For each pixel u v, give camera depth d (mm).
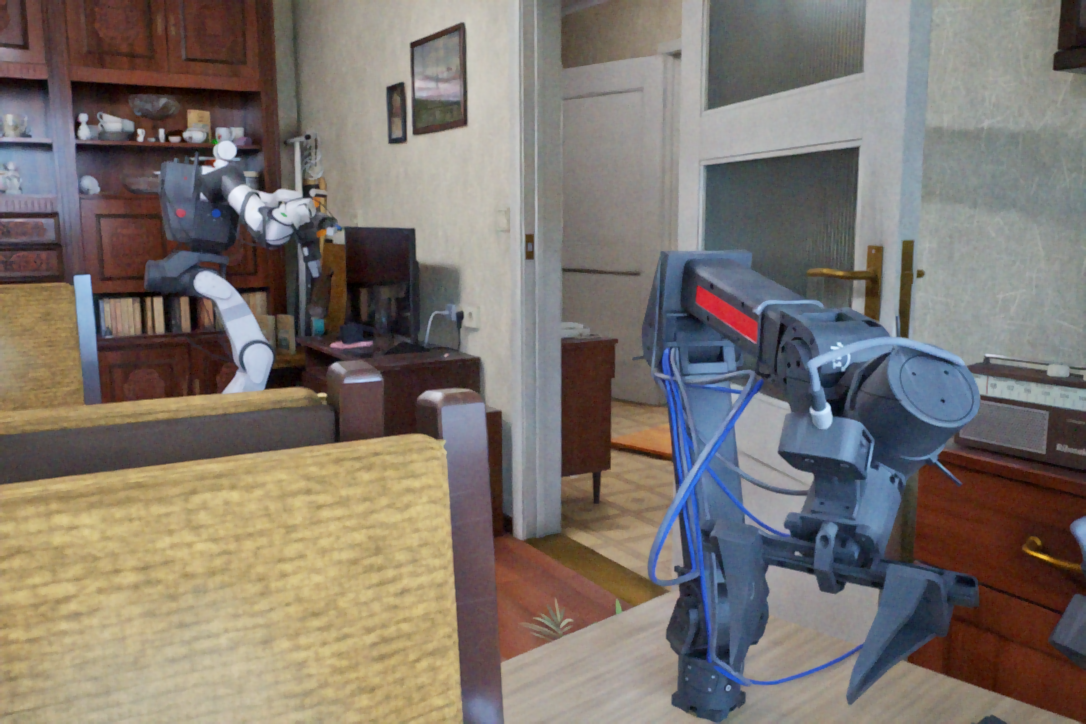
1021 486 1287
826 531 595
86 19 4422
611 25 5901
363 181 4499
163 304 4952
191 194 3532
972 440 1371
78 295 1981
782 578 2011
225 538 520
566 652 1056
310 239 3670
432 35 3657
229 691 519
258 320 4628
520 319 3269
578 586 2966
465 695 617
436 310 3892
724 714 915
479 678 622
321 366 4180
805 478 1877
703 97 2254
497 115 3311
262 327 4617
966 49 1748
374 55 4250
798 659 1038
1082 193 1586
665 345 909
